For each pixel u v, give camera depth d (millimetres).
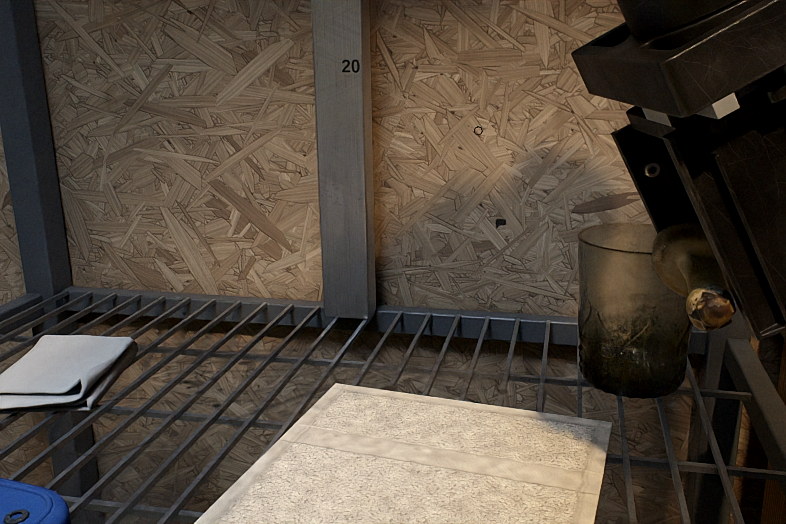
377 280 692
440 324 667
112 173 721
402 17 624
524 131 628
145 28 675
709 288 275
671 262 309
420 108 641
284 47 652
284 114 668
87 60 695
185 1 660
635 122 292
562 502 385
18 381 507
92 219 739
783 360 609
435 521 371
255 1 647
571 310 660
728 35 222
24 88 680
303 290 711
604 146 618
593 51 295
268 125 674
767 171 253
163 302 721
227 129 684
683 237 303
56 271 734
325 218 633
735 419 621
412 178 659
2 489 383
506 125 630
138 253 738
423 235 671
